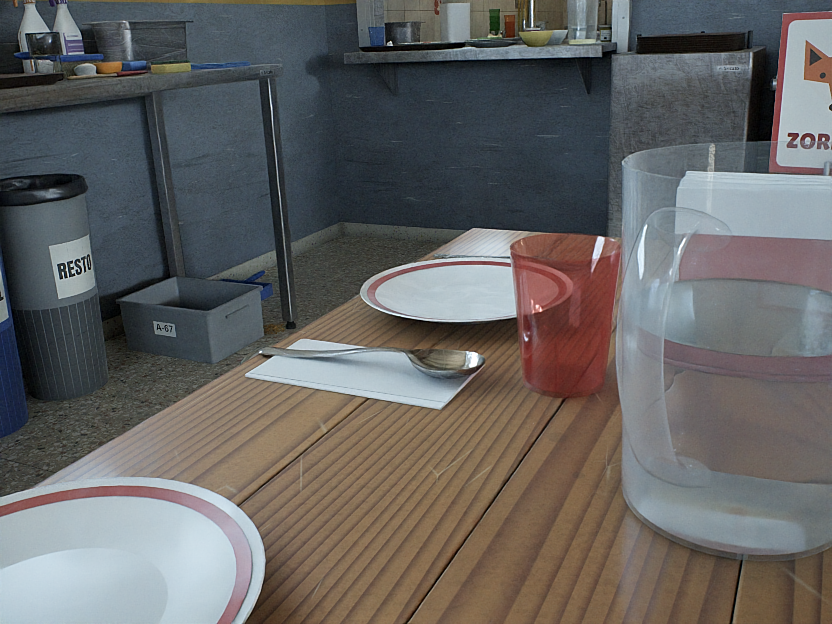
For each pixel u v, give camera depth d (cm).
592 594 36.0
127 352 275.6
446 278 79.7
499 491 44.6
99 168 277.2
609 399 54.6
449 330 68.6
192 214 321.2
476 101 370.6
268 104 265.4
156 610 35.3
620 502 42.8
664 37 271.0
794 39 72.3
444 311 71.4
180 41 266.4
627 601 35.4
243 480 46.6
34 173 254.3
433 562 38.6
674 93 268.7
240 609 33.3
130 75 217.6
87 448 210.9
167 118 303.5
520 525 41.2
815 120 73.2
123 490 42.7
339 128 405.6
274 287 340.6
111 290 287.6
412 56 347.5
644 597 35.6
